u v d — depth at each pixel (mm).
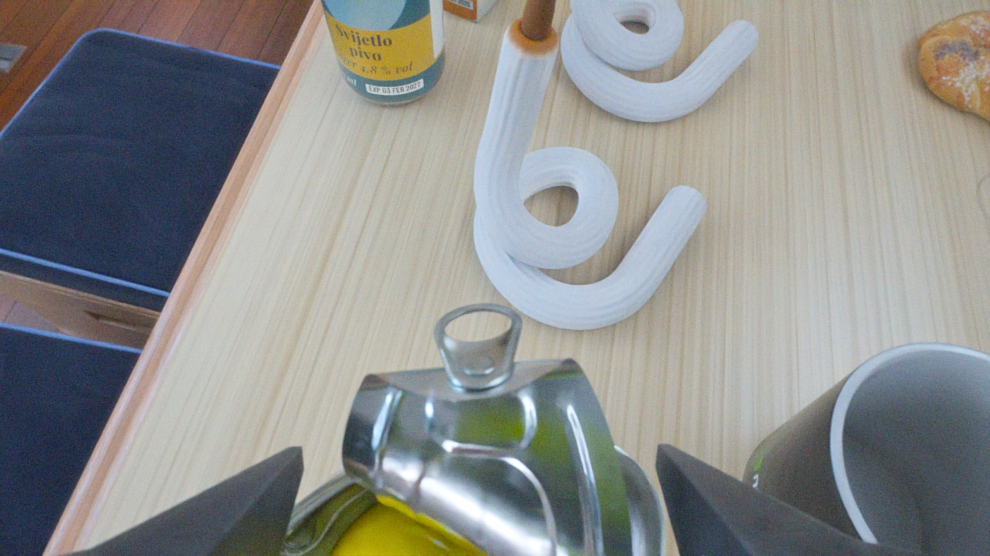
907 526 264
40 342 616
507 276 299
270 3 1481
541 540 109
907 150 371
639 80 389
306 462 274
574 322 294
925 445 254
